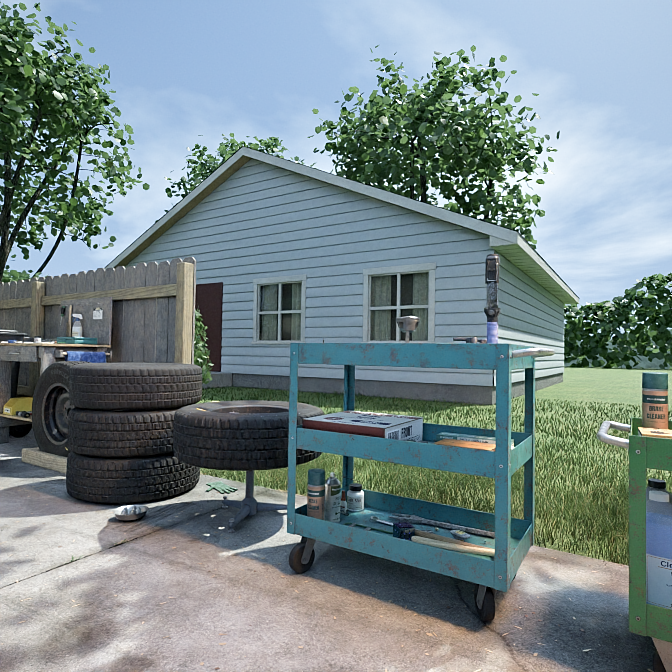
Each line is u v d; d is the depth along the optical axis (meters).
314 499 1.710
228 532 2.055
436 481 2.830
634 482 1.131
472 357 1.378
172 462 2.511
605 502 2.470
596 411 6.695
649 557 1.227
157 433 2.438
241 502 2.273
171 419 2.498
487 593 1.390
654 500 1.250
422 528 1.765
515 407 7.177
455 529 1.739
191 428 1.979
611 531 2.019
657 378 1.375
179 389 2.542
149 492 2.428
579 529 2.153
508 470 1.316
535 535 1.989
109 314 3.934
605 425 1.366
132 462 2.395
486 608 1.371
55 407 3.272
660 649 1.126
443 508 1.826
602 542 1.971
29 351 3.579
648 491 1.378
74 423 2.436
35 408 3.284
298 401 7.562
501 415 1.327
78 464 2.419
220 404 2.405
